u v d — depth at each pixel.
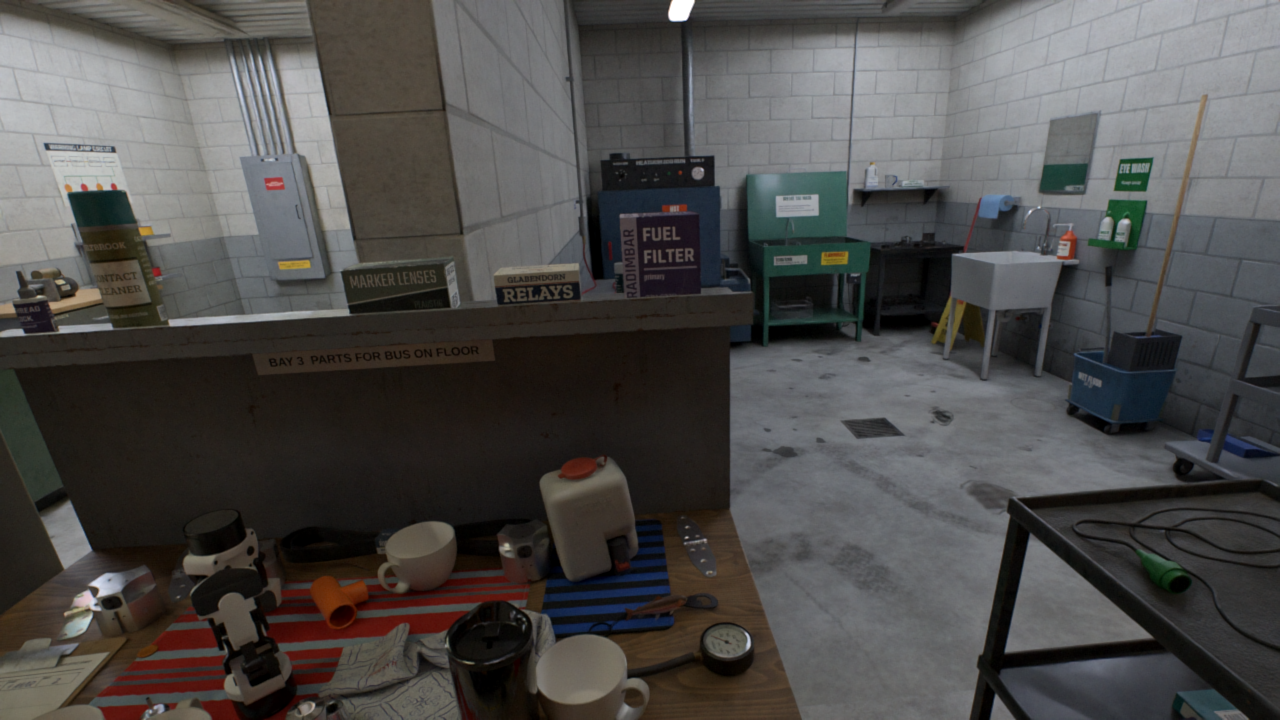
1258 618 0.800
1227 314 3.113
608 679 0.716
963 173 5.474
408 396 1.009
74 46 4.093
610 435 1.059
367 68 0.940
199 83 5.172
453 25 1.033
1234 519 1.022
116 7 4.029
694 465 1.090
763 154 5.707
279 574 0.937
